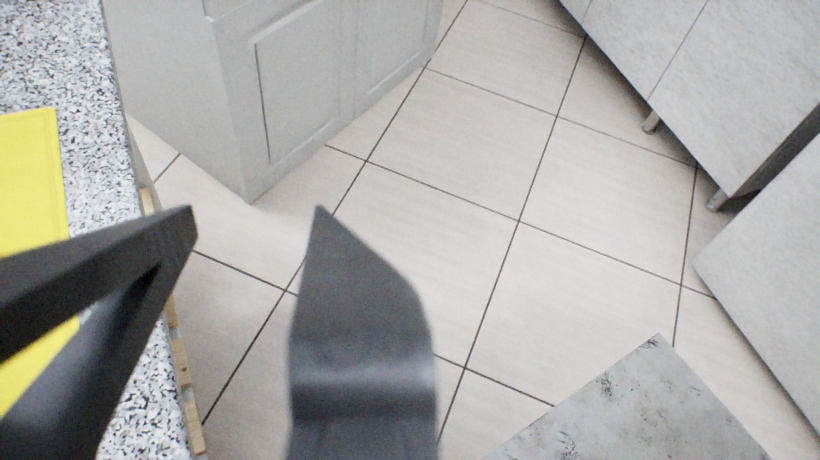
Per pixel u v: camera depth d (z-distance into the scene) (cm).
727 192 138.0
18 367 32.8
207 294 120.9
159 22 104.8
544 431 45.5
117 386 11.5
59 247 10.7
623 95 175.5
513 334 124.5
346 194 140.7
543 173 152.7
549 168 154.1
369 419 7.3
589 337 126.4
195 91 113.9
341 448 7.0
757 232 115.8
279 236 131.2
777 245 112.3
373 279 9.4
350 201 139.4
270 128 124.2
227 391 109.9
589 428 46.1
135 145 99.9
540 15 194.2
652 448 45.8
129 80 130.9
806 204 104.5
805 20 110.5
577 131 163.7
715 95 134.0
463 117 161.1
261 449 104.8
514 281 132.3
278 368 113.7
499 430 112.2
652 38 147.0
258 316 119.5
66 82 45.9
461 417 112.8
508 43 183.1
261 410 108.7
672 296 135.4
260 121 120.5
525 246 138.3
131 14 109.5
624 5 152.9
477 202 144.2
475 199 144.7
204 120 120.0
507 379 118.5
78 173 41.0
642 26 149.0
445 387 115.9
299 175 142.0
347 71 137.5
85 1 51.8
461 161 151.5
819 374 111.0
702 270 132.1
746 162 131.0
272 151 130.0
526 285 132.1
